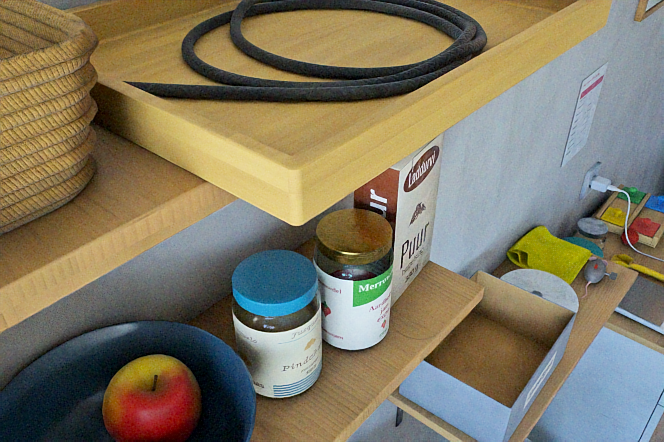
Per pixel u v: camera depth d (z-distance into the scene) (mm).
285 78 361
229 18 440
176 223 271
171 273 568
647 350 1419
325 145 245
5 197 234
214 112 325
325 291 544
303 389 533
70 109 238
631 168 2054
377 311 554
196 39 407
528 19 448
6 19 277
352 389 543
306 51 397
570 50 1157
